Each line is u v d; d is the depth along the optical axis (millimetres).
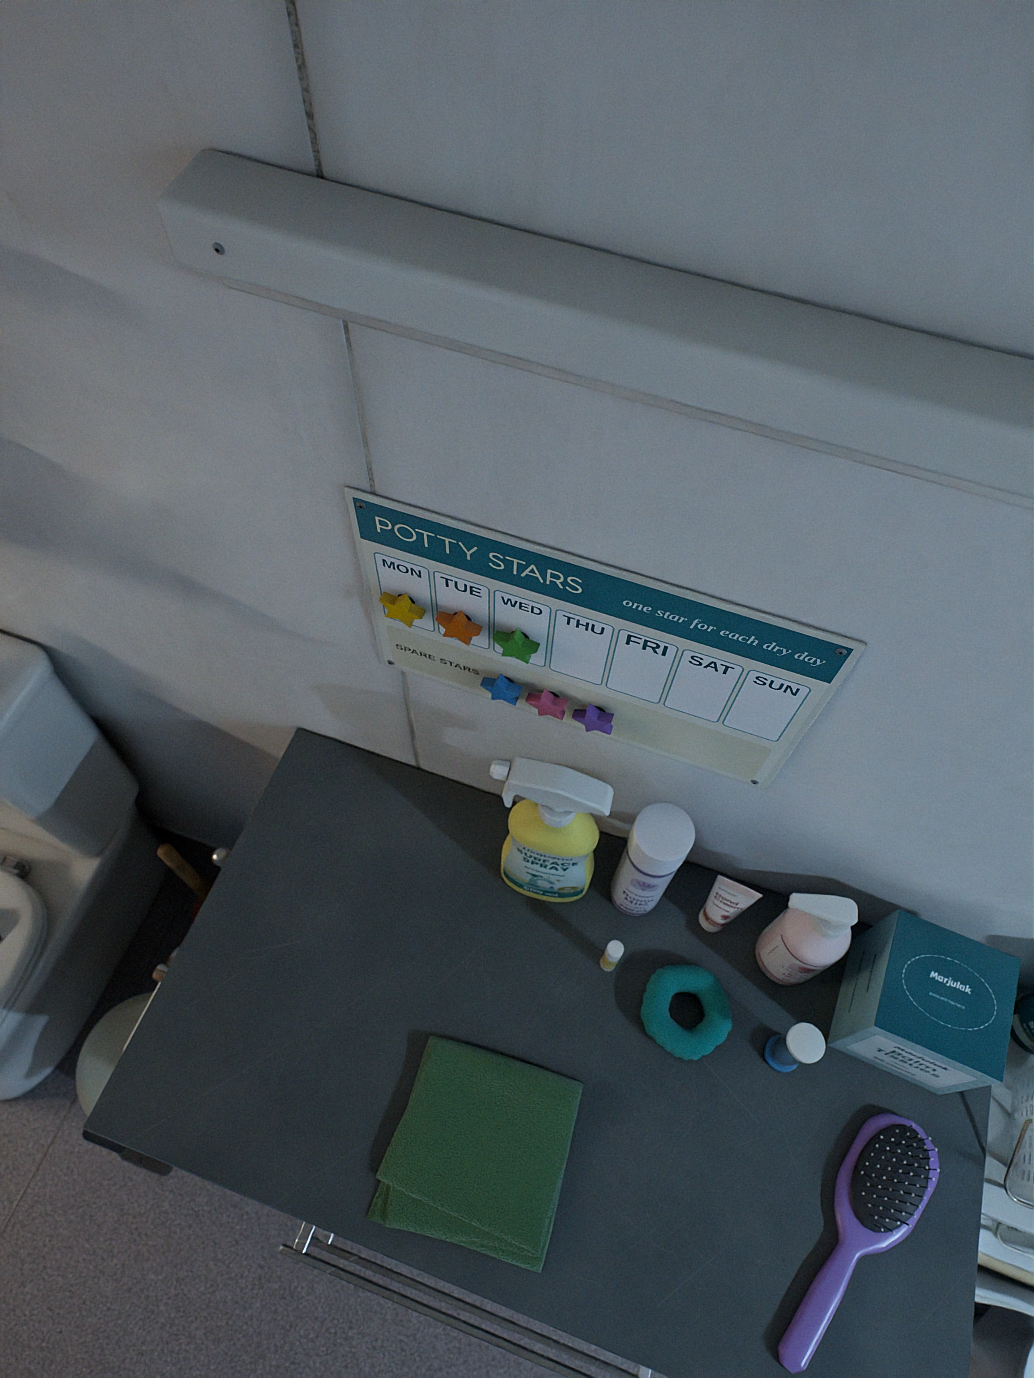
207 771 1330
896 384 367
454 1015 895
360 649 824
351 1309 1440
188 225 412
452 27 349
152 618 925
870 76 316
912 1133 843
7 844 1375
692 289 391
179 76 406
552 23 336
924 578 509
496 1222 800
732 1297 791
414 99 378
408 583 691
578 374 408
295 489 645
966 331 381
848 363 372
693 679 668
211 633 907
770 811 817
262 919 933
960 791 682
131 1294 1440
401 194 417
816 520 499
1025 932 848
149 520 755
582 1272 796
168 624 924
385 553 667
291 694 970
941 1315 791
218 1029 881
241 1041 876
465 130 381
